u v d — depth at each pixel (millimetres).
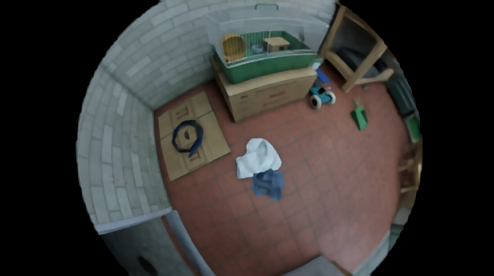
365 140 824
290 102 879
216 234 665
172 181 744
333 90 944
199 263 588
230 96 552
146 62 445
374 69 703
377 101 972
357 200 698
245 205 717
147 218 423
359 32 525
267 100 728
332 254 591
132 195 393
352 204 694
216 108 871
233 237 663
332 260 572
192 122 824
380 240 536
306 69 614
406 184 672
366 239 583
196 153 771
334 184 740
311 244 635
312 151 797
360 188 722
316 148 802
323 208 701
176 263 572
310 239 646
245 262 610
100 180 217
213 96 899
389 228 555
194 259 596
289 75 592
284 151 797
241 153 793
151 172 639
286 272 575
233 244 649
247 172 751
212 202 719
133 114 573
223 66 503
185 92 916
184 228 665
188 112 849
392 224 542
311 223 678
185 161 758
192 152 763
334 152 796
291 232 668
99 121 253
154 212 502
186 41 485
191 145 784
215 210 707
